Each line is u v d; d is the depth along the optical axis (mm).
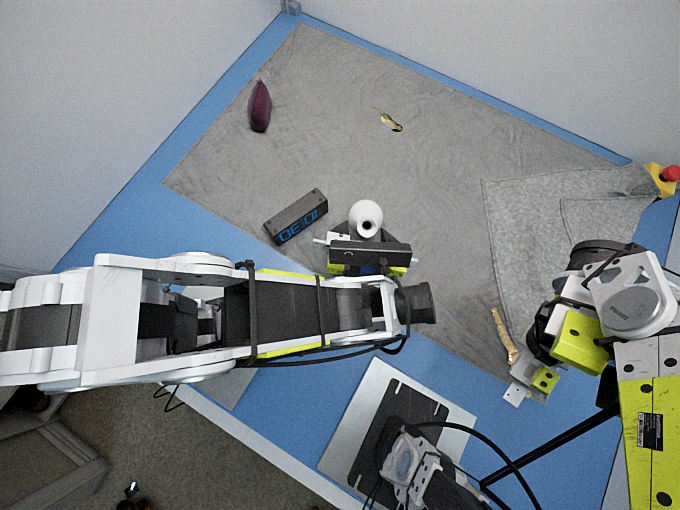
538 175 645
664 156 619
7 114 399
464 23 603
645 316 179
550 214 618
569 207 618
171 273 155
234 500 1214
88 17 425
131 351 128
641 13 453
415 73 727
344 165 649
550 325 261
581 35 518
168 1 514
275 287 217
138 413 1301
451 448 486
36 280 150
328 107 694
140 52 517
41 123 440
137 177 636
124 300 131
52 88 430
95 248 589
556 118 675
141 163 639
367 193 631
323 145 663
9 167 432
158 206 617
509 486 481
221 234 601
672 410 142
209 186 631
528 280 576
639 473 139
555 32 535
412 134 675
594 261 276
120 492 1214
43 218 512
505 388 525
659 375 161
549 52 568
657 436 141
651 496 130
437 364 535
